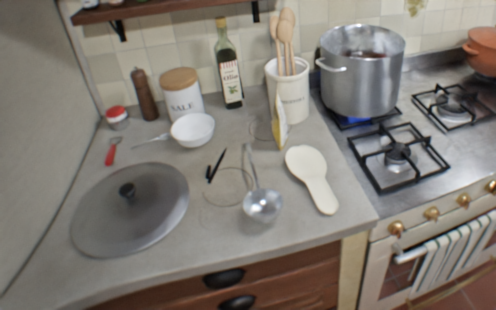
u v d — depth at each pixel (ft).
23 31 1.926
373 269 2.586
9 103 1.715
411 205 2.272
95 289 1.488
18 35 1.874
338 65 2.852
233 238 1.851
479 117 3.248
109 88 2.944
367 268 2.530
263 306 2.364
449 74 4.094
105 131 2.710
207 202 2.098
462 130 3.064
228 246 1.795
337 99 3.028
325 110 3.387
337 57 2.822
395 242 2.433
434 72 4.141
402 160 2.624
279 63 2.968
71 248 1.679
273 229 1.935
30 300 1.459
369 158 2.745
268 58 3.464
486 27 3.913
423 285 2.763
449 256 2.670
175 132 2.601
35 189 1.798
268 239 1.864
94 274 1.554
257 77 3.521
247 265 1.971
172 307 1.942
